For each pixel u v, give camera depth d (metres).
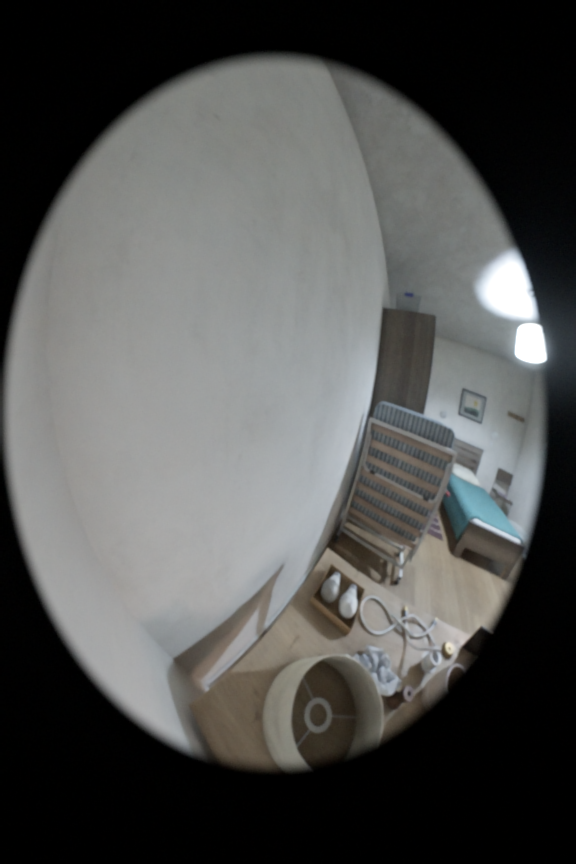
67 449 0.074
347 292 0.483
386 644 0.210
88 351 0.082
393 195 0.583
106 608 0.073
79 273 0.057
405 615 0.255
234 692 0.145
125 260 0.088
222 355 0.203
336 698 0.133
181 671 0.199
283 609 0.813
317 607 0.333
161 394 0.152
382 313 1.306
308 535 0.726
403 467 0.954
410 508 0.898
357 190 0.438
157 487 0.163
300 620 0.309
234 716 0.103
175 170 0.084
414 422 0.888
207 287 0.163
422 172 0.319
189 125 0.064
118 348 0.106
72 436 0.078
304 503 0.553
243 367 0.233
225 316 0.192
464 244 0.480
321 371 0.429
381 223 0.866
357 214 0.467
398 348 1.213
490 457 1.318
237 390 0.234
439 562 0.905
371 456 1.138
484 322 0.918
